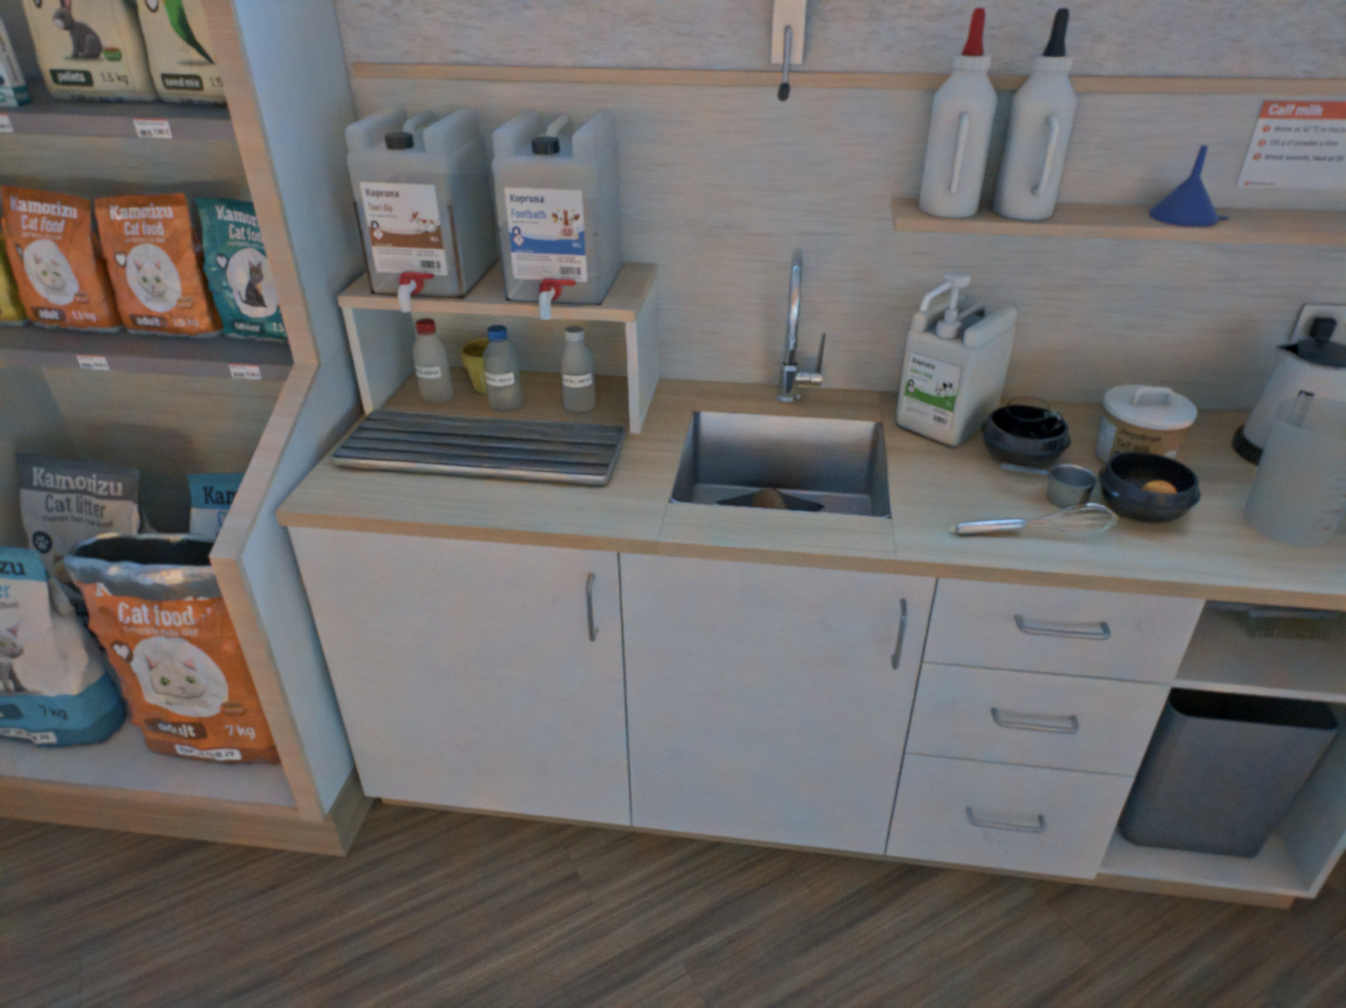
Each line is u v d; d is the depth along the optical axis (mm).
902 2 1640
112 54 1643
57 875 2044
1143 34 1618
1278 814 1848
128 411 2349
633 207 1889
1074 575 1487
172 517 2527
